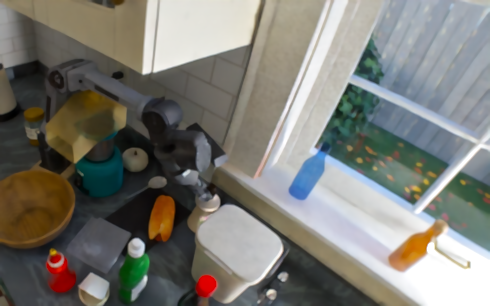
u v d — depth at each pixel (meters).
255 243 0.565
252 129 0.653
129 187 0.912
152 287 0.658
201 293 0.449
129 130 1.062
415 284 0.478
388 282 0.492
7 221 0.739
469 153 0.428
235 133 0.692
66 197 0.778
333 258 0.627
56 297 0.620
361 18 0.494
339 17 0.503
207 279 0.455
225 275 0.552
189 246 0.755
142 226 0.793
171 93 0.829
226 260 0.531
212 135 0.772
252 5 0.499
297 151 0.726
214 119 0.744
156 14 0.361
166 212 0.776
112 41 0.424
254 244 0.563
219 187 0.838
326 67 0.576
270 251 0.551
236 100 0.671
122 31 0.396
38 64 1.502
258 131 0.643
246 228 0.594
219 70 0.669
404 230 0.569
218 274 0.572
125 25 0.386
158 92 0.871
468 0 0.353
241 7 0.478
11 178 0.770
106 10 0.410
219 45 0.494
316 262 0.652
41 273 0.663
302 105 0.641
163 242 0.760
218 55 0.654
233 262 0.528
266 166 0.703
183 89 0.786
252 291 0.660
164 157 0.547
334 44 0.544
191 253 0.738
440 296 0.453
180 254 0.734
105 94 0.579
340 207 0.646
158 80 0.849
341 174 0.653
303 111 0.657
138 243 0.502
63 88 0.634
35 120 0.967
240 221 0.608
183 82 0.775
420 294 0.460
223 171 0.746
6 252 0.696
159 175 0.965
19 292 0.619
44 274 0.661
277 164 0.761
